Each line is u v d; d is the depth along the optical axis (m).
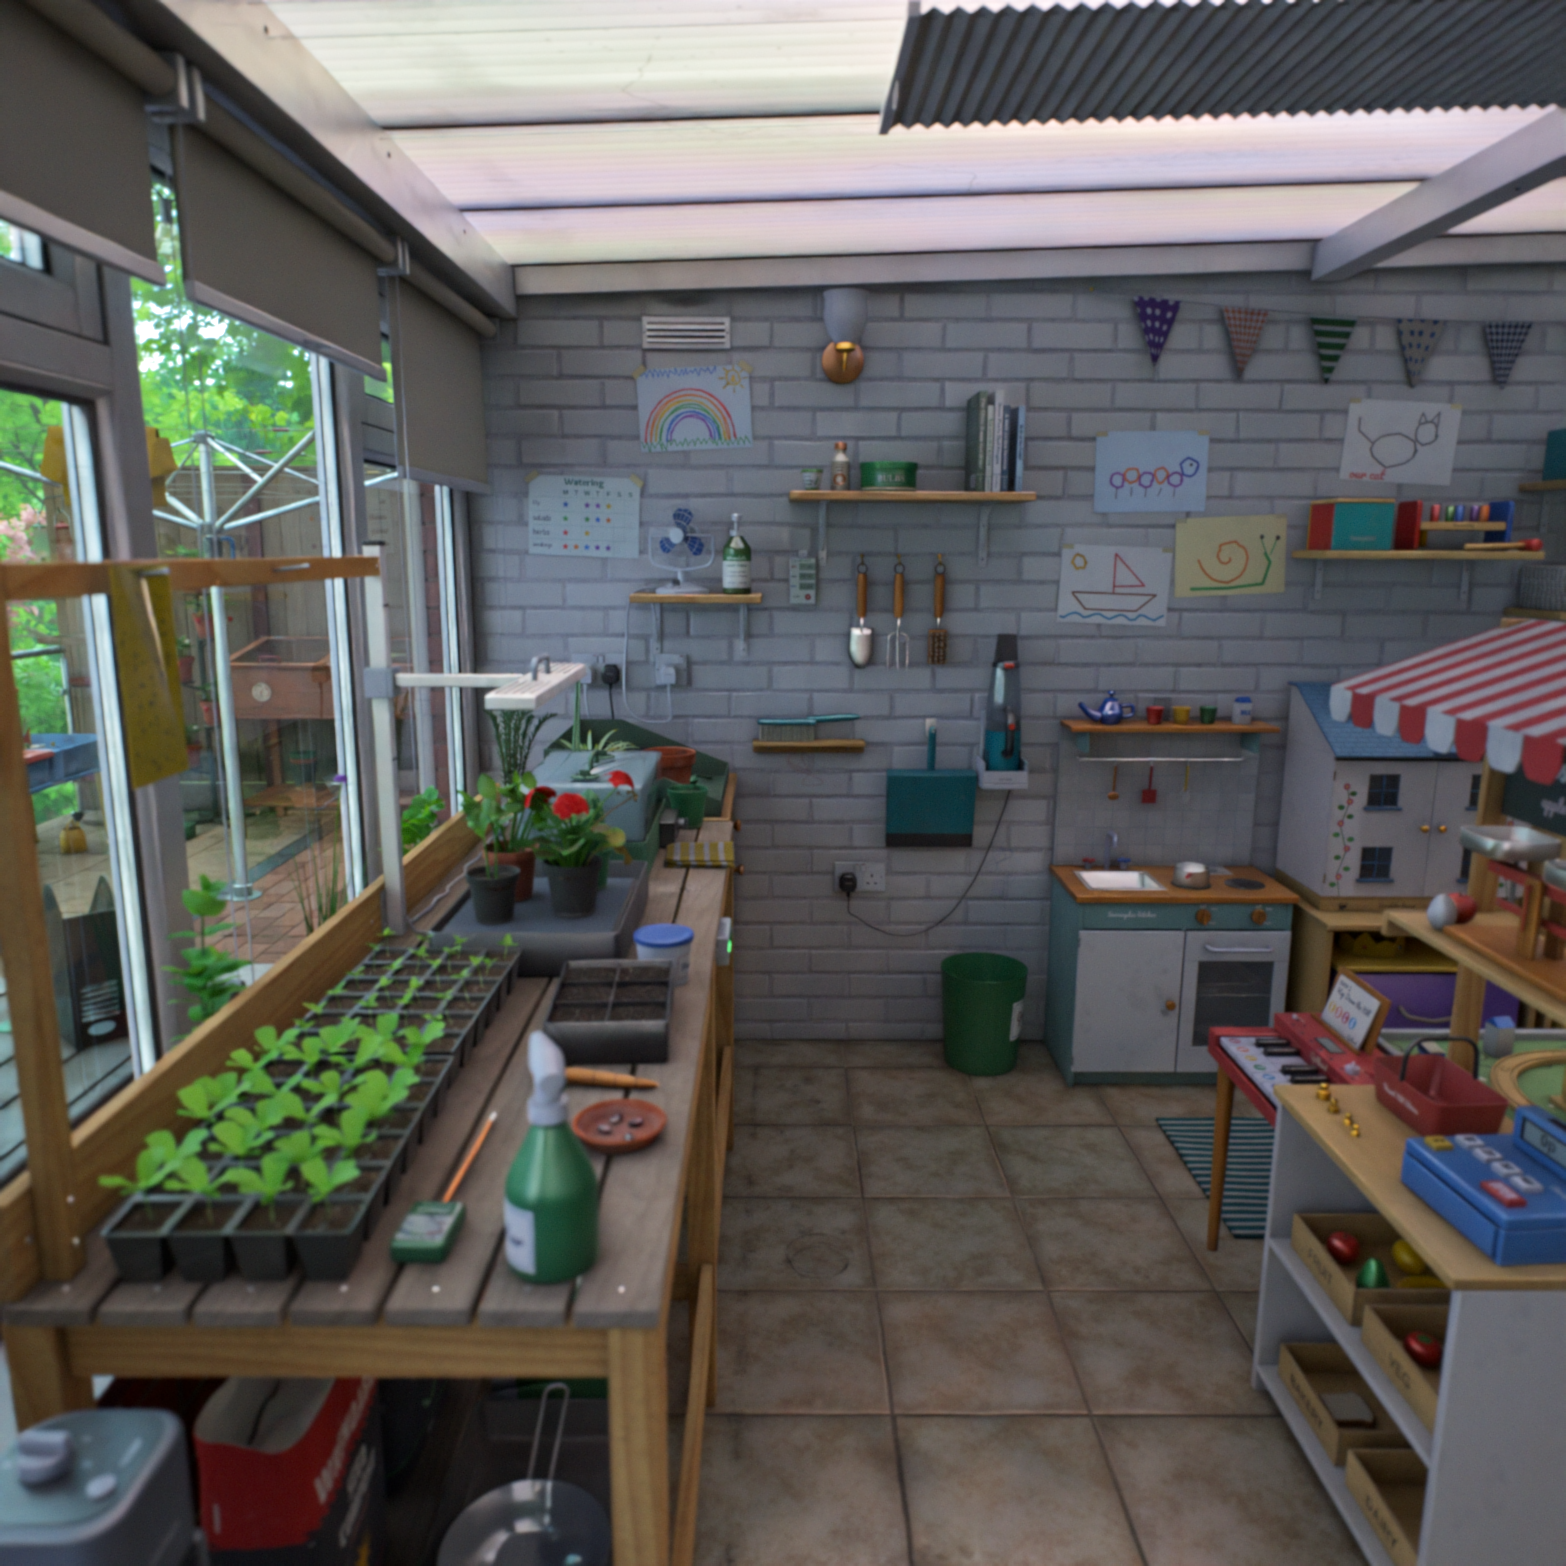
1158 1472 1.832
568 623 3.196
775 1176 2.688
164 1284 0.997
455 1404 1.594
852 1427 1.922
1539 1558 1.484
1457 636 3.214
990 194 2.503
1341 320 3.035
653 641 3.203
